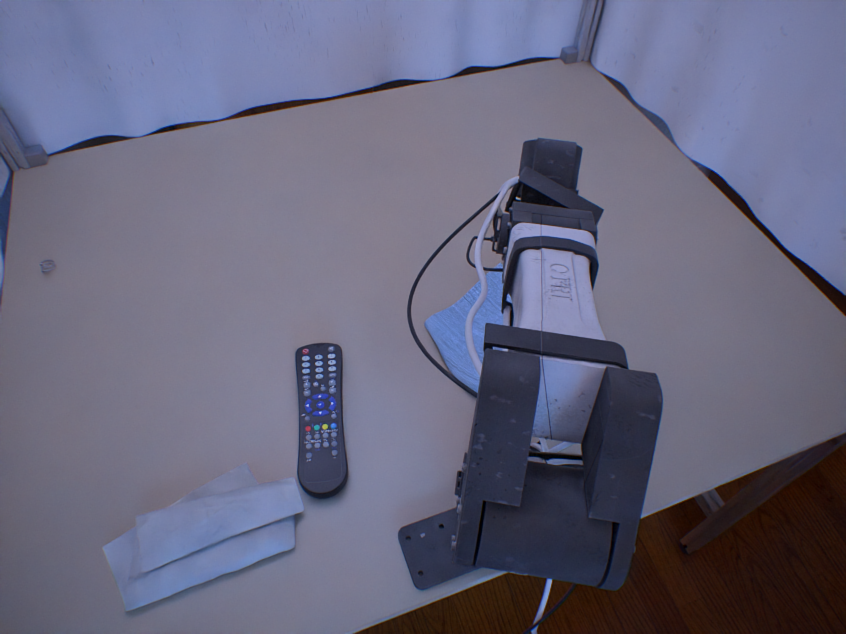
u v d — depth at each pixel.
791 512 1.458
